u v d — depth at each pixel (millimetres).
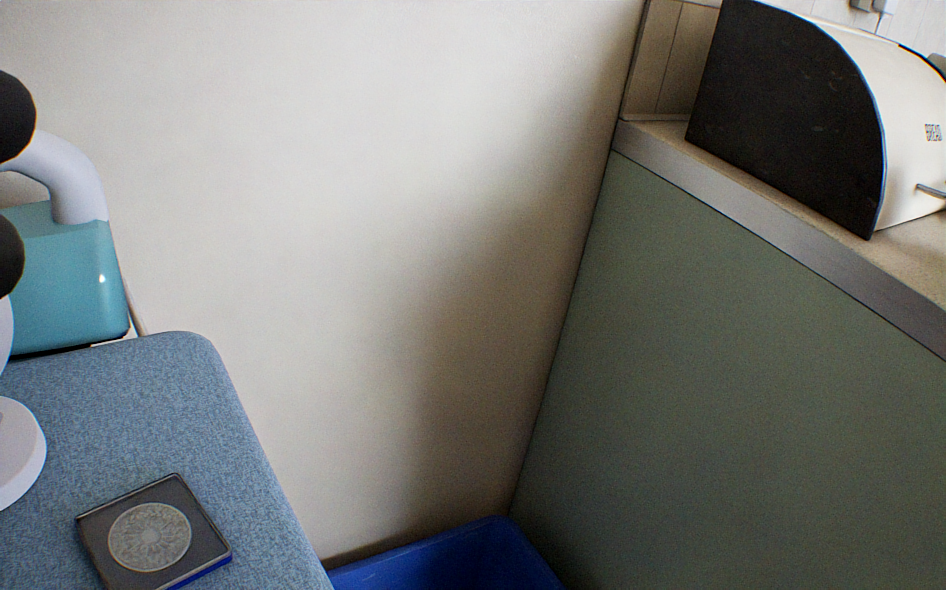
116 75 447
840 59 555
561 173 771
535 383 979
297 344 693
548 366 974
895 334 527
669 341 769
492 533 1046
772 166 648
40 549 243
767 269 636
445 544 993
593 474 936
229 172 547
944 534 502
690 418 761
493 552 1070
